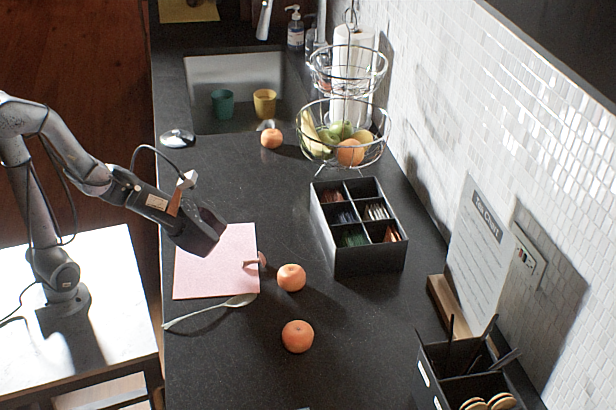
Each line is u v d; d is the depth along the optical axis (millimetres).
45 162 3231
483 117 1221
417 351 1202
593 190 918
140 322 1275
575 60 605
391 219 1385
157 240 2759
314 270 1375
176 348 1197
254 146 1784
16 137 1080
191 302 1292
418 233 1485
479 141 1247
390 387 1135
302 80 2127
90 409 1843
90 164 1186
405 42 1585
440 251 1435
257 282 1338
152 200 1279
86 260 1420
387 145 1801
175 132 1779
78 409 1843
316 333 1231
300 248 1433
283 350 1196
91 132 3478
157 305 2449
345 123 1615
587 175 928
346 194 1474
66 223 2842
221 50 2334
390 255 1337
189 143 1781
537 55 1021
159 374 1258
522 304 1154
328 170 1693
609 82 568
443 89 1389
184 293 1309
